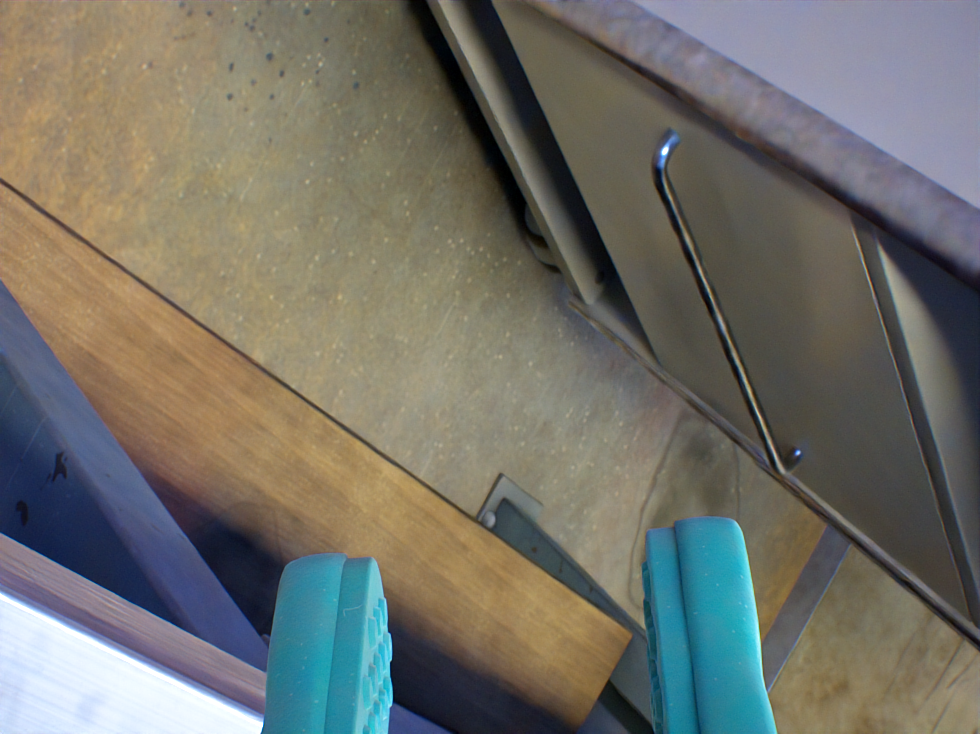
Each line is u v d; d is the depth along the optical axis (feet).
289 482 3.982
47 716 0.955
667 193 3.478
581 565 5.992
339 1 4.473
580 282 4.890
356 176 4.728
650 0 3.396
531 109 4.523
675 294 4.159
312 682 0.553
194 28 4.228
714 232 3.634
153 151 4.287
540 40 3.755
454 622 4.532
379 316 4.973
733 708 0.519
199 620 1.650
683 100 3.218
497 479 5.542
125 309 3.518
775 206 3.248
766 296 3.622
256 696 1.141
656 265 4.134
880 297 3.105
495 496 5.547
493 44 4.358
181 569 1.761
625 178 3.896
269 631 4.120
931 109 2.909
